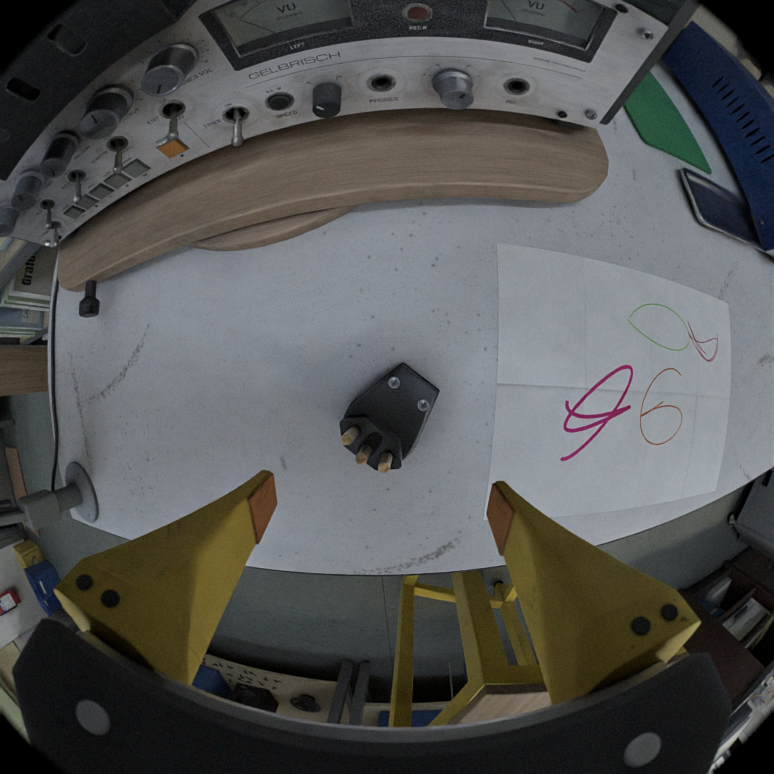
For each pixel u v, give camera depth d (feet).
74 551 4.032
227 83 0.297
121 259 0.569
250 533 0.279
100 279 0.620
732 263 0.539
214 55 0.222
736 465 0.582
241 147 0.529
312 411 0.667
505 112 0.482
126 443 0.718
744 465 0.577
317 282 0.649
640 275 0.588
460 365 0.639
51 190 0.312
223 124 0.402
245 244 0.626
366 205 0.630
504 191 0.523
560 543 0.211
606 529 0.635
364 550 0.680
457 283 0.628
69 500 0.663
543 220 0.602
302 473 0.678
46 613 3.793
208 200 0.543
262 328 0.664
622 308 0.599
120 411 0.713
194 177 0.542
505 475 0.645
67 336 0.723
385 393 0.594
